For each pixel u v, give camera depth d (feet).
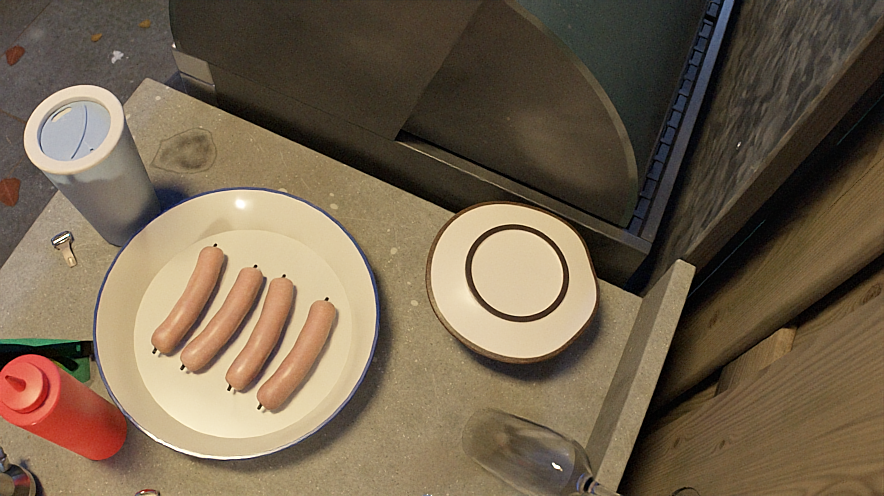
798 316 1.903
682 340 2.684
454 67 1.996
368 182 2.535
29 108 6.062
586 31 1.782
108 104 1.949
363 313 2.244
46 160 1.861
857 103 1.864
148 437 2.114
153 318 2.255
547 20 1.715
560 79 1.849
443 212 2.508
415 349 2.299
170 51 6.414
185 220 2.315
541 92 1.926
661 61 2.058
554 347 2.112
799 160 1.843
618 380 2.186
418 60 1.952
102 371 2.034
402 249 2.439
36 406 1.608
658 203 2.341
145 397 2.119
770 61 2.027
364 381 2.244
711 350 2.253
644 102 1.984
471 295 2.118
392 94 2.141
